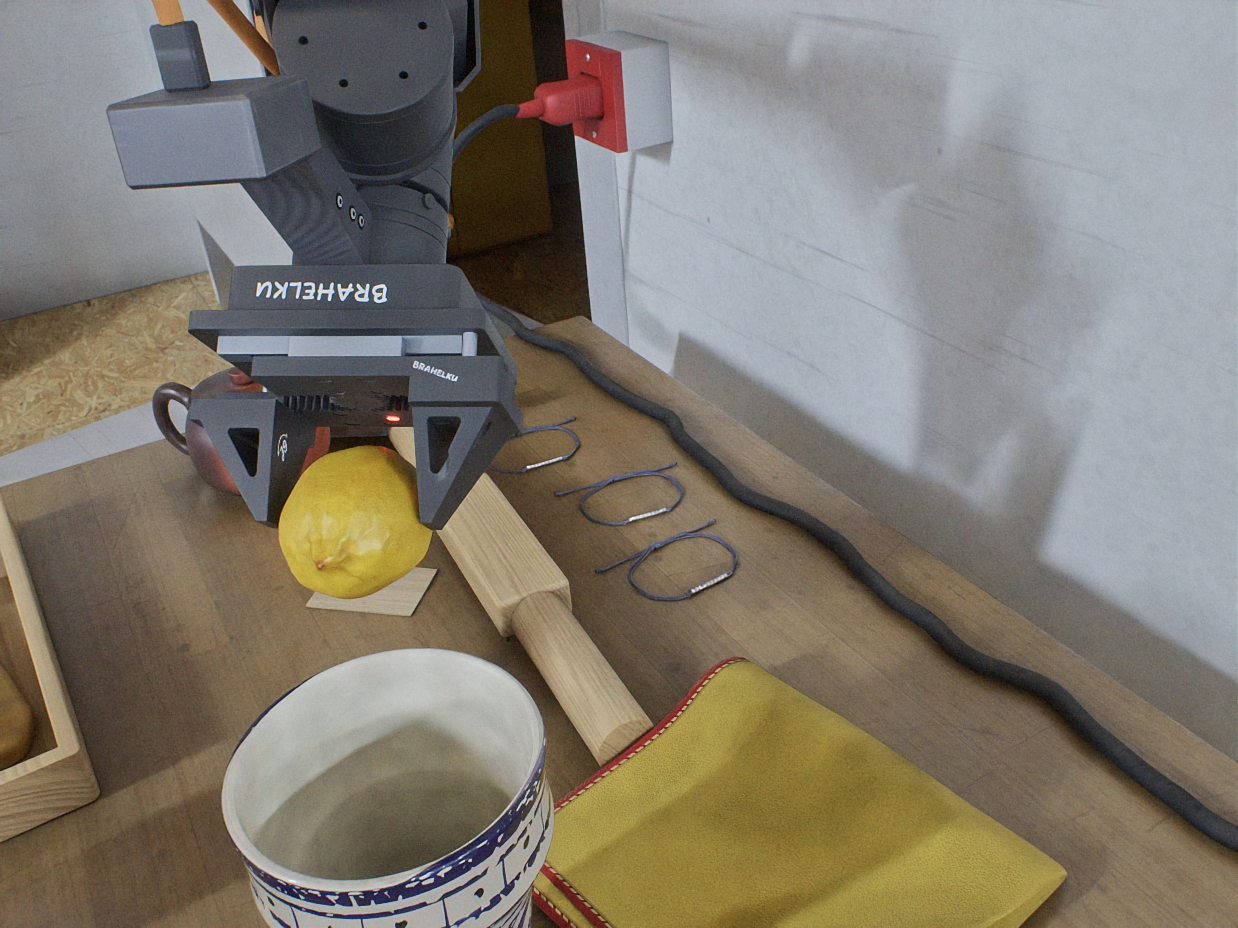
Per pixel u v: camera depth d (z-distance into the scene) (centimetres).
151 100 30.7
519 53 308.6
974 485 70.3
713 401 96.2
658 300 99.1
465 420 38.9
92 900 44.3
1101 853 42.7
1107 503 61.2
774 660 53.2
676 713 47.8
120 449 115.2
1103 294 57.1
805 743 45.8
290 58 35.7
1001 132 59.6
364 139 37.3
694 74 83.1
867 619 55.2
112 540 66.3
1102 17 52.2
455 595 59.4
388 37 36.4
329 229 38.2
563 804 45.7
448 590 59.8
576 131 91.6
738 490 64.5
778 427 88.3
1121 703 49.2
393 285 39.6
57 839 47.1
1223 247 50.6
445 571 61.2
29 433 254.1
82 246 316.0
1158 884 41.4
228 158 30.7
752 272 84.6
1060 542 65.3
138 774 50.0
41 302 316.9
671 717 47.6
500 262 323.4
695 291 93.0
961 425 69.6
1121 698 49.5
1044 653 52.3
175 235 327.0
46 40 291.1
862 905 40.4
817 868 42.1
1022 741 47.8
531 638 52.3
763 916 40.5
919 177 66.0
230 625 58.6
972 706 49.7
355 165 39.1
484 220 324.5
